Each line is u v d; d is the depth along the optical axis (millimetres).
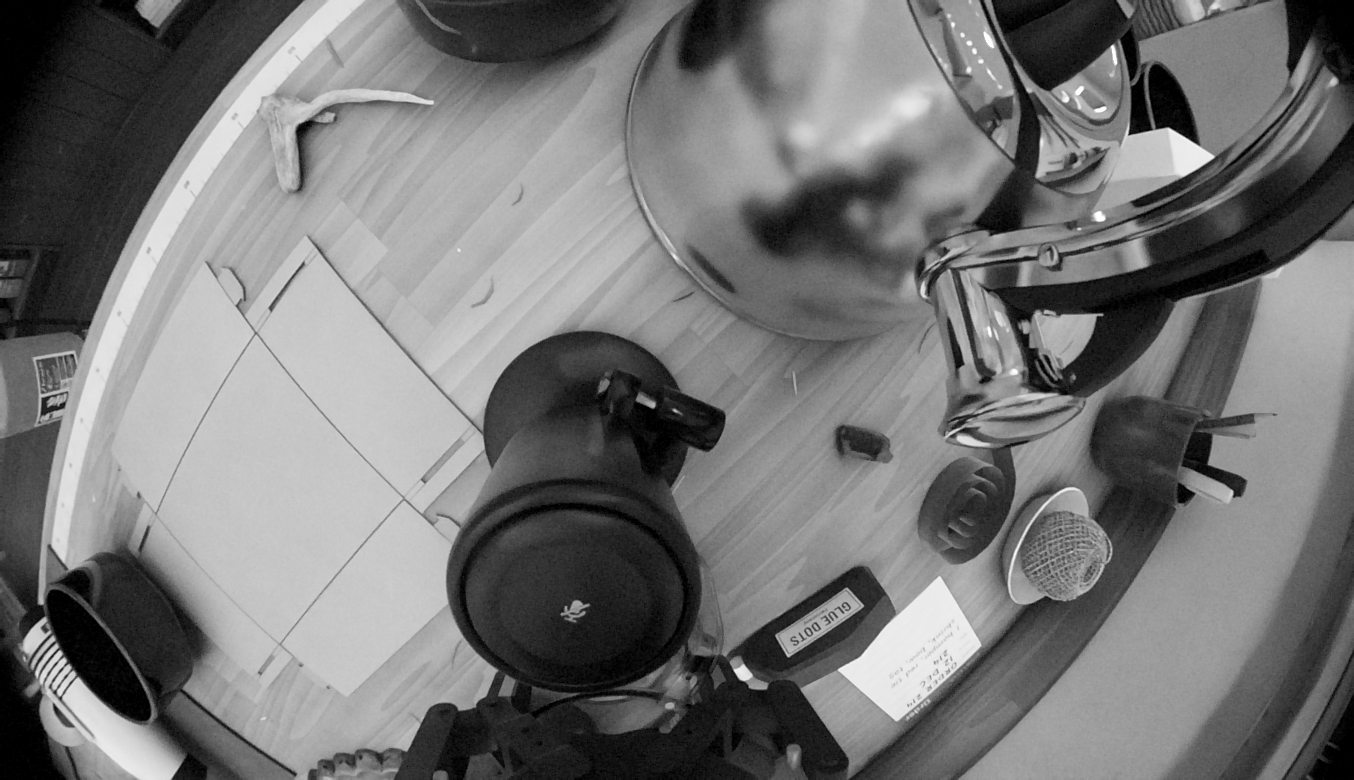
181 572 190
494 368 221
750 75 118
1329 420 178
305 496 206
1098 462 320
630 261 225
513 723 126
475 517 97
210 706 207
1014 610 346
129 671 155
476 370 219
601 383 167
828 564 283
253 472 196
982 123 92
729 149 139
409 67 181
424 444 217
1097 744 222
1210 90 267
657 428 172
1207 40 227
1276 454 222
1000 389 103
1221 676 172
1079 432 322
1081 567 262
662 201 201
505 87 195
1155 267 65
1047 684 284
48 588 102
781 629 271
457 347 215
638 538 103
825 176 122
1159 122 250
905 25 86
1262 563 191
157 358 169
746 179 142
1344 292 187
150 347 168
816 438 264
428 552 227
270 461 198
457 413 218
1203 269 56
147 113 662
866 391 265
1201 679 186
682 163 170
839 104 106
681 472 250
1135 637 258
